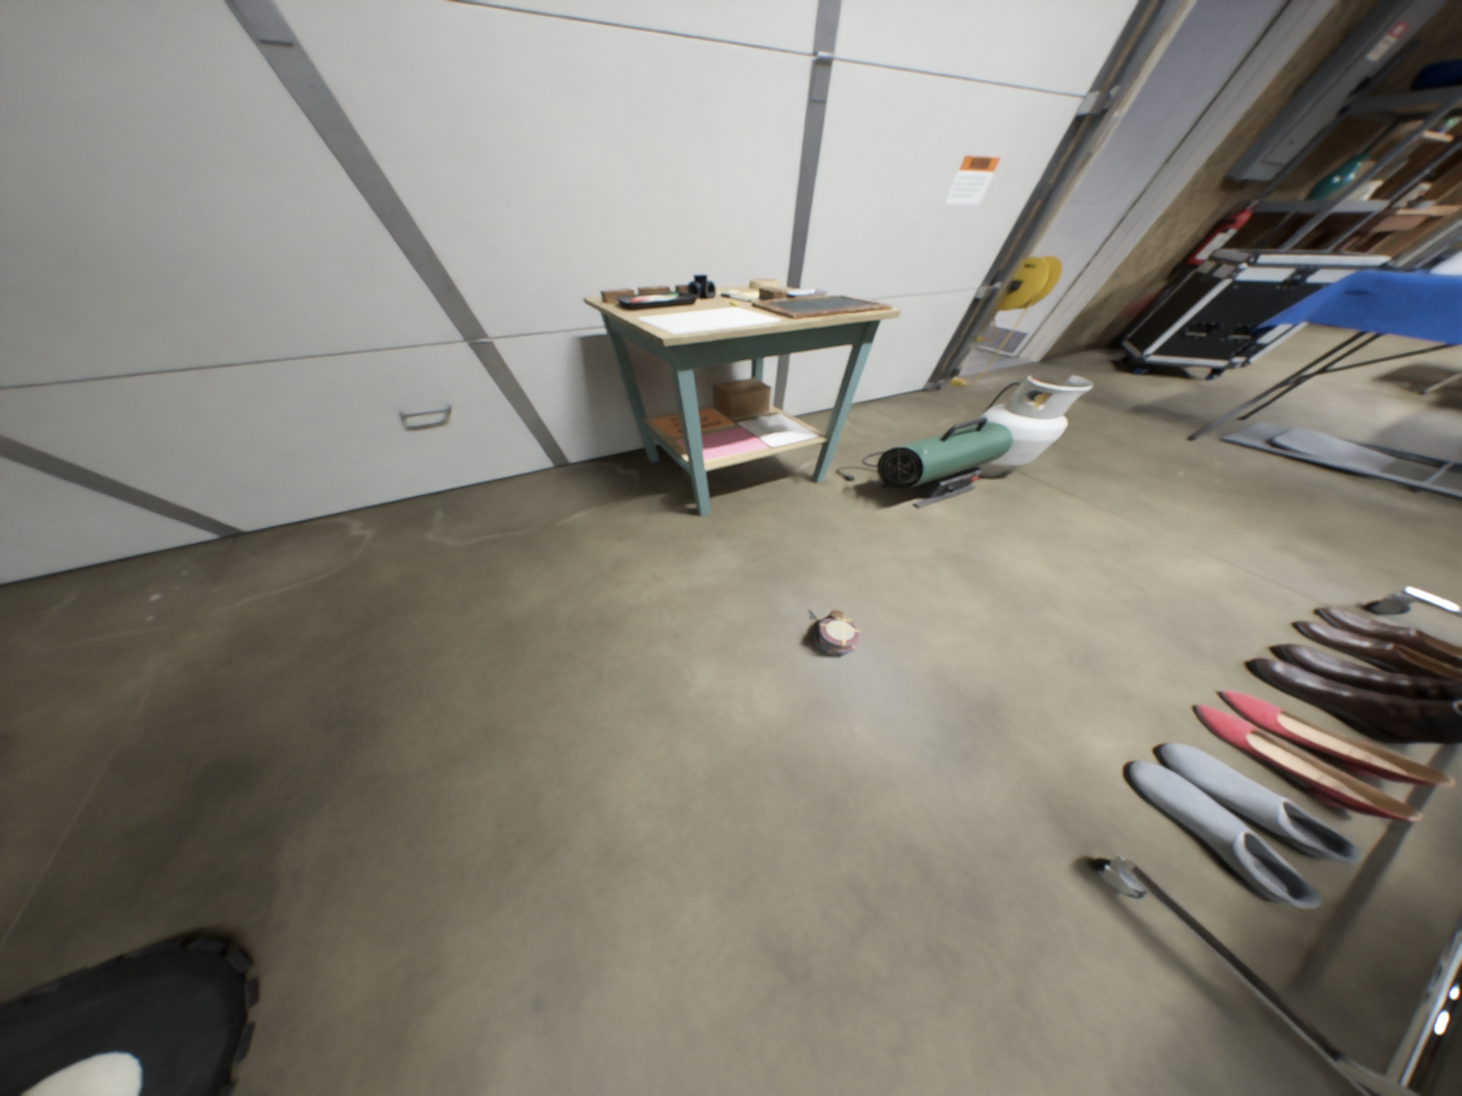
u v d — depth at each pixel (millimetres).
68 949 528
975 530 1211
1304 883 541
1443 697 696
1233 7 1405
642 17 695
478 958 520
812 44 815
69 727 759
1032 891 568
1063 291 2224
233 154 641
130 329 756
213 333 808
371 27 597
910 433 1744
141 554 1135
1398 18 1359
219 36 555
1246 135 1627
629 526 1237
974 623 938
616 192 887
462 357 1045
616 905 559
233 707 788
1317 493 1357
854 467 1504
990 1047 462
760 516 1273
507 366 1112
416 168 734
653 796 663
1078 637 905
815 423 1833
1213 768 652
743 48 779
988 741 729
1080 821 632
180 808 654
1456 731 636
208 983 456
